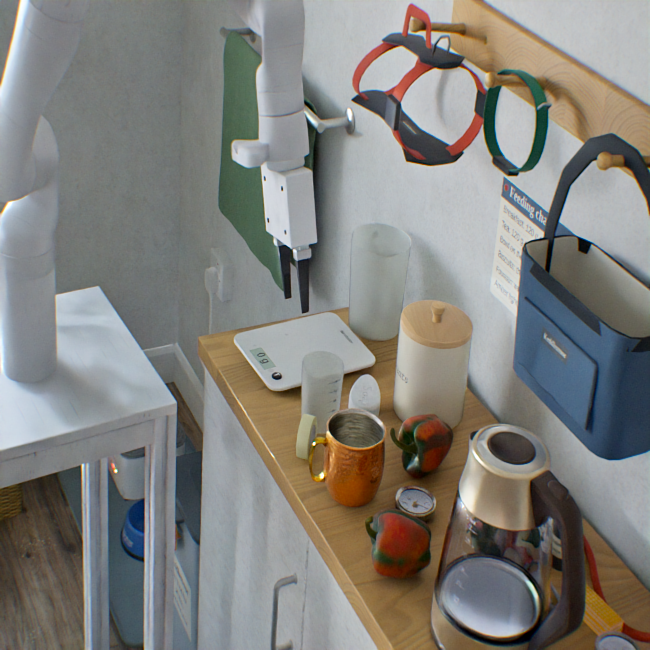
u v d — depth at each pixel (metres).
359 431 1.819
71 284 3.365
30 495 3.134
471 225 2.038
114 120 3.253
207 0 3.055
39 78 1.666
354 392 1.969
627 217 1.669
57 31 1.632
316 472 1.835
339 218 2.499
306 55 2.557
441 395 1.920
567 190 1.648
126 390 1.890
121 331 2.030
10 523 3.038
